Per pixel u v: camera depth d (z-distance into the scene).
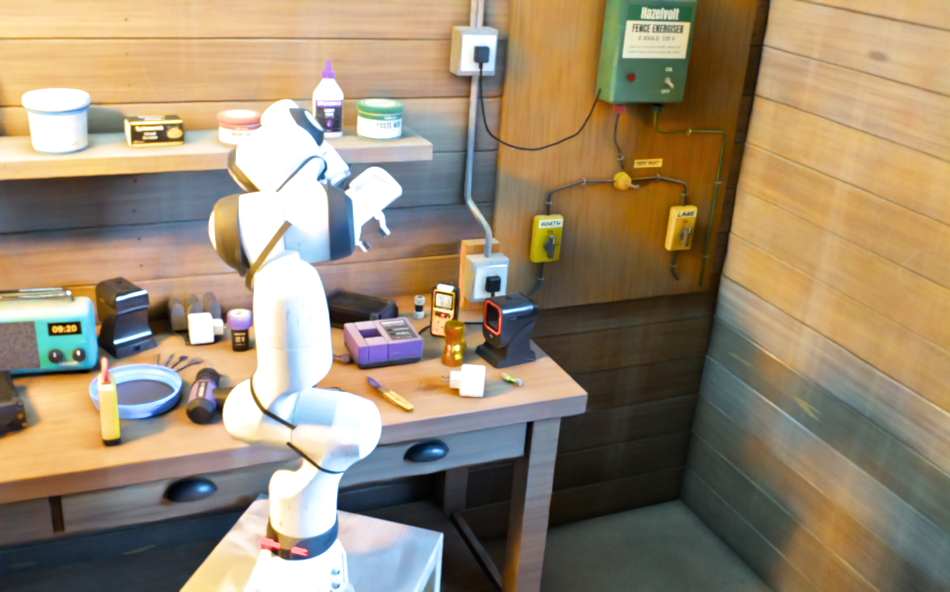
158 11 2.042
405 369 2.169
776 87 2.681
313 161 1.464
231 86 2.167
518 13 2.358
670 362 3.052
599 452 3.081
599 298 2.809
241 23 2.122
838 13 2.442
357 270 2.478
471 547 2.655
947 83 2.162
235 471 1.910
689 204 2.807
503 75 2.428
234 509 2.613
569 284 2.746
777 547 2.869
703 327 3.049
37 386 1.970
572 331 2.840
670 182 2.748
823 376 2.624
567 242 2.686
